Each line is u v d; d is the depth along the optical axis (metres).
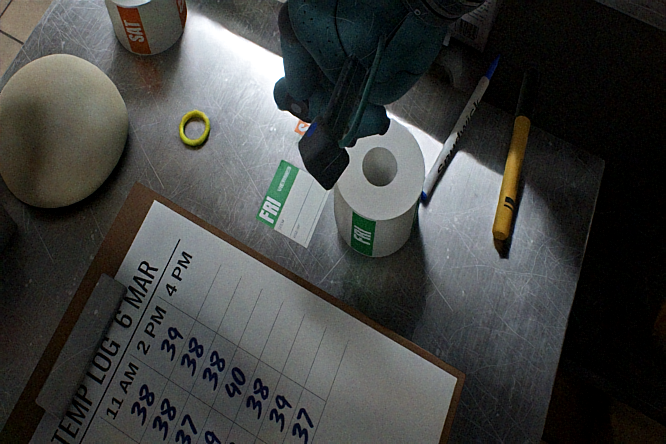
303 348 0.478
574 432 1.189
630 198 1.090
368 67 0.324
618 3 0.487
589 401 1.210
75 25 0.595
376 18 0.314
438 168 0.529
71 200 0.511
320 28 0.323
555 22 1.231
